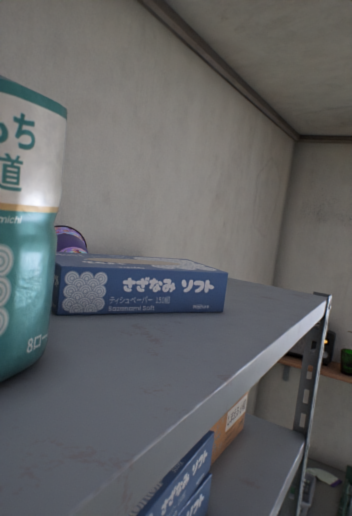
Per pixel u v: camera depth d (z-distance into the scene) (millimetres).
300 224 2113
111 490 217
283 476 721
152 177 1009
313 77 1257
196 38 1049
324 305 795
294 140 2072
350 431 2063
